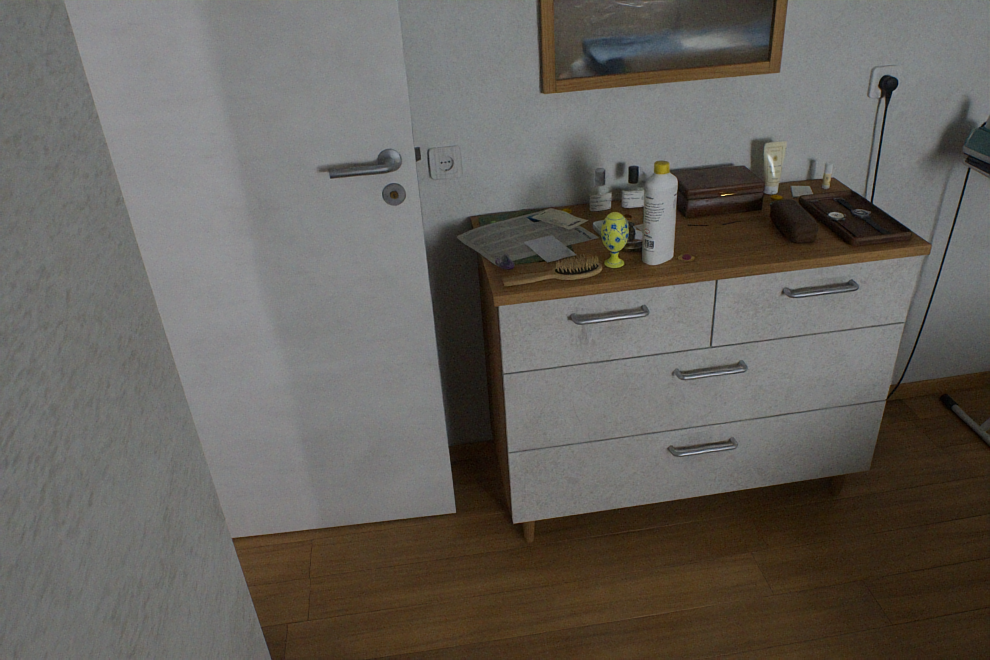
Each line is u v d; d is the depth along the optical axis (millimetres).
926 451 2355
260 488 2134
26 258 504
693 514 2198
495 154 1990
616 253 1754
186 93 1599
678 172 2031
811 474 2099
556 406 1867
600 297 1734
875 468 2307
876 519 2135
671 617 1908
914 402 2560
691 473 2036
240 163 1683
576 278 1719
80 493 540
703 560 2054
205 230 1750
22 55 529
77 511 532
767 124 2047
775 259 1748
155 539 669
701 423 1955
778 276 1770
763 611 1905
